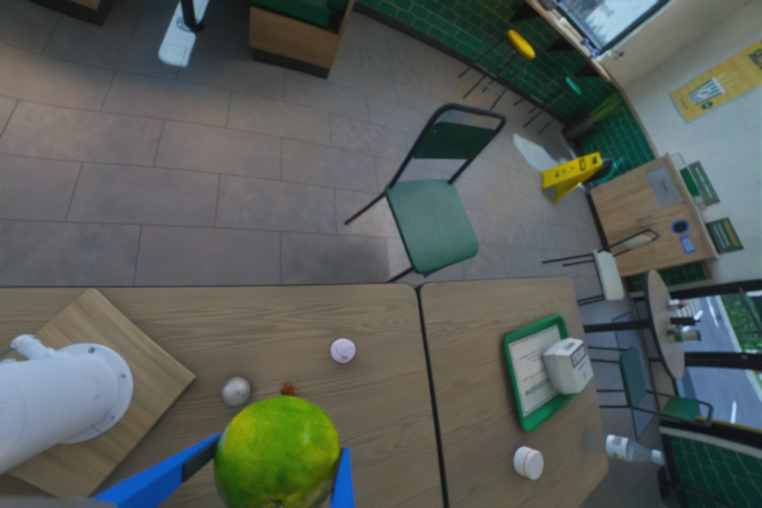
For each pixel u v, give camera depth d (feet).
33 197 2.561
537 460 1.721
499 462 1.735
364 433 1.388
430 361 1.719
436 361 1.738
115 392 0.879
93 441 0.825
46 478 0.738
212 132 3.895
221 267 3.445
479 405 1.797
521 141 8.933
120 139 3.215
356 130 5.312
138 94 3.480
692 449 7.644
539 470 1.704
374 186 5.085
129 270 2.911
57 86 2.957
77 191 2.814
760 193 6.549
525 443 1.899
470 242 3.662
